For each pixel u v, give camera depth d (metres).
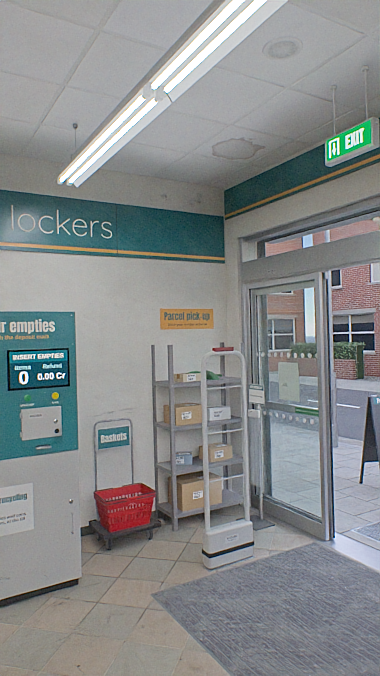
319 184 3.892
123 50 2.573
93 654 2.647
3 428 3.114
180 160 4.205
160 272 4.662
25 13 2.263
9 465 3.129
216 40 1.954
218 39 1.943
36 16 2.286
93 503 4.293
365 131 2.777
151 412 4.590
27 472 3.184
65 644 2.740
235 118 3.417
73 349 3.351
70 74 2.802
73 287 4.234
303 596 3.166
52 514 3.261
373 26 2.426
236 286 4.893
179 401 4.744
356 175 3.589
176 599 3.170
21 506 3.161
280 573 3.474
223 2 1.703
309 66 2.775
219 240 4.992
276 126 3.568
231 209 4.914
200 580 3.405
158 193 4.665
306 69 2.806
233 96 3.101
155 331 4.625
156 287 4.638
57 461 3.283
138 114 2.591
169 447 4.680
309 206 4.004
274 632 2.793
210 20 1.888
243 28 1.890
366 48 2.614
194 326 4.839
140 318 4.549
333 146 2.982
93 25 2.361
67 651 2.678
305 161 4.012
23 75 2.801
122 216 4.459
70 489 3.324
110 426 4.384
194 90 3.012
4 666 2.569
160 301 4.657
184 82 2.282
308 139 3.823
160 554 3.841
